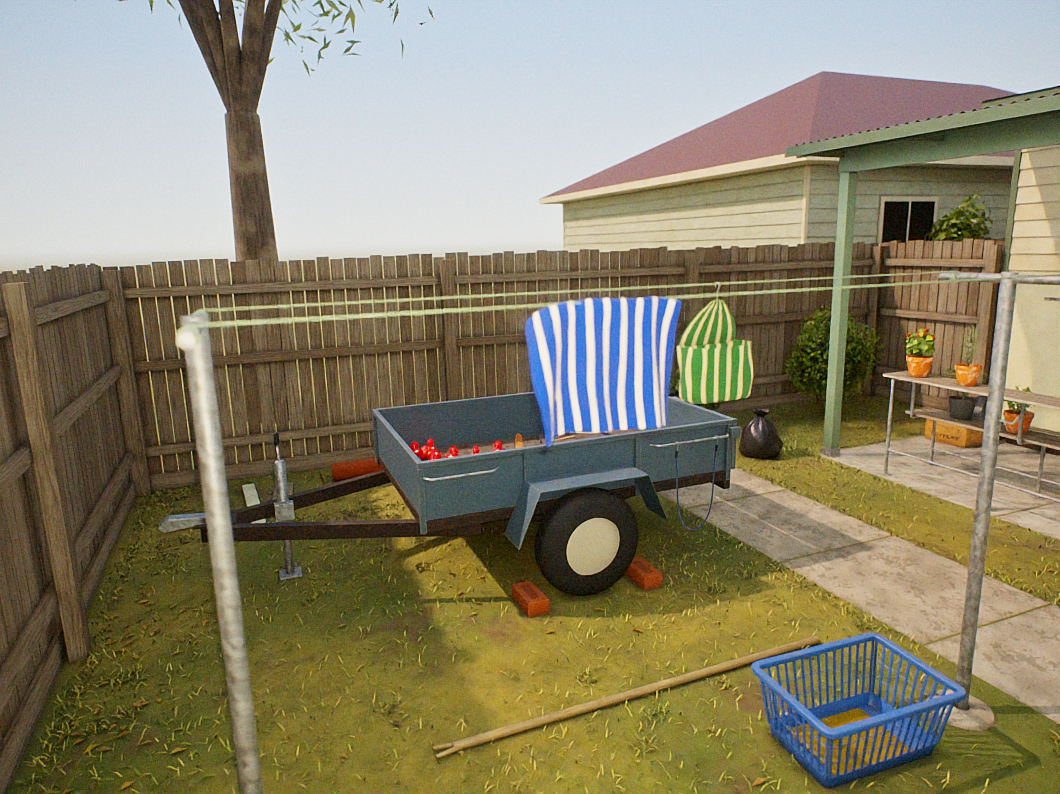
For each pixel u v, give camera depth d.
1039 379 5.709
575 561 3.544
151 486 5.417
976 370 4.716
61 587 3.079
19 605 2.763
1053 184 6.091
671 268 6.808
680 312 6.993
